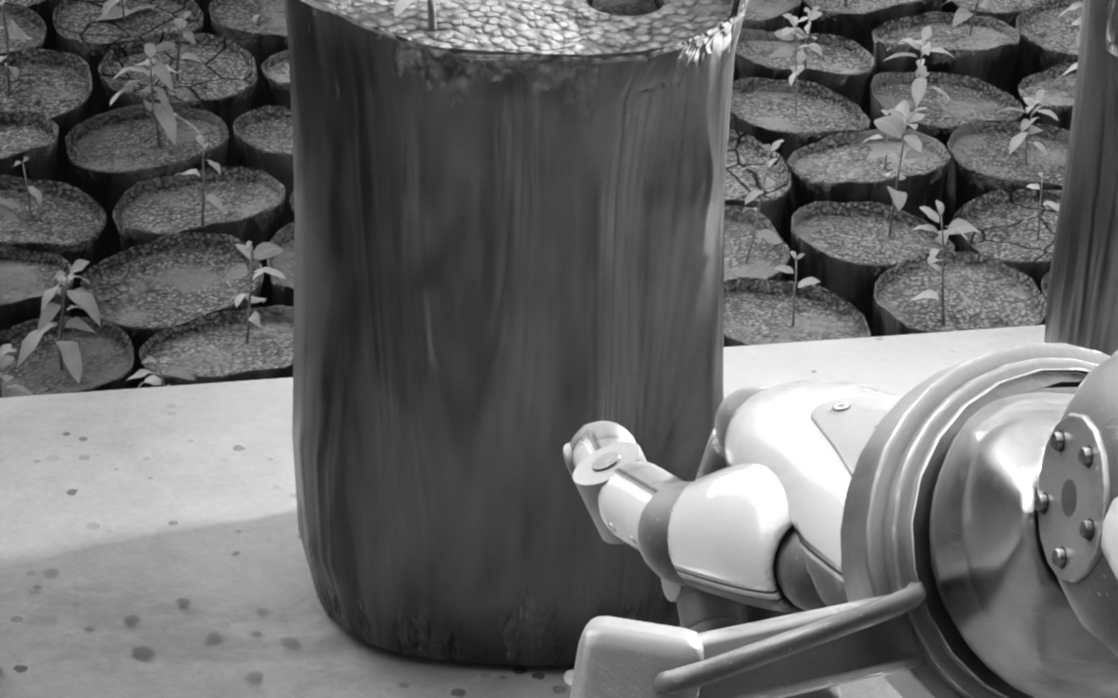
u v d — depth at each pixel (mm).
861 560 512
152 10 2803
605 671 456
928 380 527
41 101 2644
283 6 2837
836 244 2491
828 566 548
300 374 907
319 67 855
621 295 878
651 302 885
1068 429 454
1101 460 444
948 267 2450
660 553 589
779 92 2761
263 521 992
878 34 2877
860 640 499
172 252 2404
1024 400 503
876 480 512
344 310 882
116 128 2604
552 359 875
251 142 2588
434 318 873
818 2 2957
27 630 930
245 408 1053
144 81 2669
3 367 2237
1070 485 452
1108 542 439
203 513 994
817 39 2882
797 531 560
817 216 2538
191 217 2471
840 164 2617
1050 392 522
